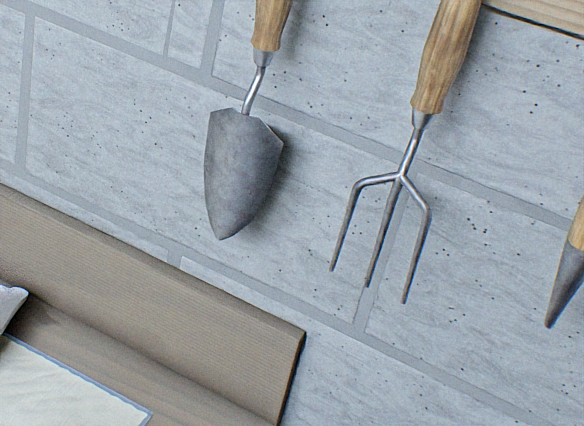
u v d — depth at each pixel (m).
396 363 0.964
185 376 1.089
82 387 1.057
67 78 1.016
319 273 0.964
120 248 1.062
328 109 0.879
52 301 1.145
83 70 1.001
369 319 0.958
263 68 0.846
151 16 0.933
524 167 0.814
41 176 1.097
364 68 0.845
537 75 0.777
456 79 0.810
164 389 1.071
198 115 0.954
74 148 1.054
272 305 1.011
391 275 0.923
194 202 1.003
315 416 1.046
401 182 0.808
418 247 0.827
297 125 0.904
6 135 1.098
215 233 0.933
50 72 1.024
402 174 0.806
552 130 0.789
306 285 0.978
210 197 0.921
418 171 0.864
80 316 1.132
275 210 0.957
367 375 0.988
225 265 1.021
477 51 0.791
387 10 0.813
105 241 1.068
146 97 0.976
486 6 0.773
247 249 0.995
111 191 1.054
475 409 0.942
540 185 0.814
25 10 1.008
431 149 0.847
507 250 0.854
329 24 0.844
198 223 1.013
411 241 0.897
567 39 0.755
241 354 1.032
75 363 1.084
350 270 0.944
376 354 0.972
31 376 1.060
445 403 0.956
